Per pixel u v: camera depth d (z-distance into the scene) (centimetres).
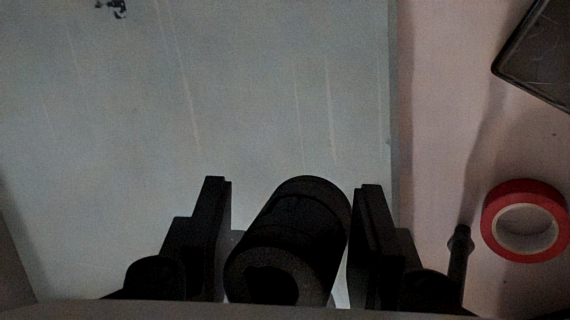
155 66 39.8
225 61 37.7
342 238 15.9
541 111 35.4
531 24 32.1
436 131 38.3
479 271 42.5
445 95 36.9
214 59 37.9
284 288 15.1
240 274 13.9
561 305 41.5
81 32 40.6
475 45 34.8
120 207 47.8
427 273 12.2
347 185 39.1
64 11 40.2
